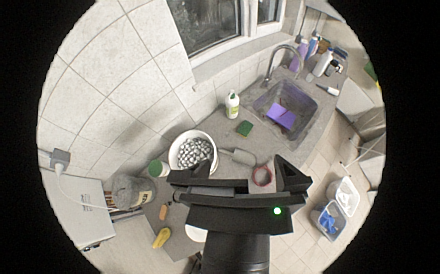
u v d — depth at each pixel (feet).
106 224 0.922
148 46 0.751
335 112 4.387
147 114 1.330
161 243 1.310
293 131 2.327
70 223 0.426
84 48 0.372
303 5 1.037
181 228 1.495
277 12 1.450
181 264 2.534
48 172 0.451
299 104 2.396
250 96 2.253
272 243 2.913
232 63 1.558
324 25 2.138
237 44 1.757
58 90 0.363
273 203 0.192
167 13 0.601
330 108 1.780
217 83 1.769
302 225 2.898
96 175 1.274
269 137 1.860
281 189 0.303
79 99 0.583
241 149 1.878
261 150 1.800
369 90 1.842
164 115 1.553
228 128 2.084
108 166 1.381
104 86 0.717
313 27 1.958
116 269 0.910
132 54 0.711
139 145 1.617
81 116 0.683
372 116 2.129
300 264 2.010
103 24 0.356
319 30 2.350
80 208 0.703
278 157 0.372
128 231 2.201
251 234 0.165
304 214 3.077
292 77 2.327
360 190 2.340
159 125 1.628
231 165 1.803
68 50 0.268
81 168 0.968
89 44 0.384
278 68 2.536
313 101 1.968
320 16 1.472
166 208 1.584
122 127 1.175
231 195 0.250
